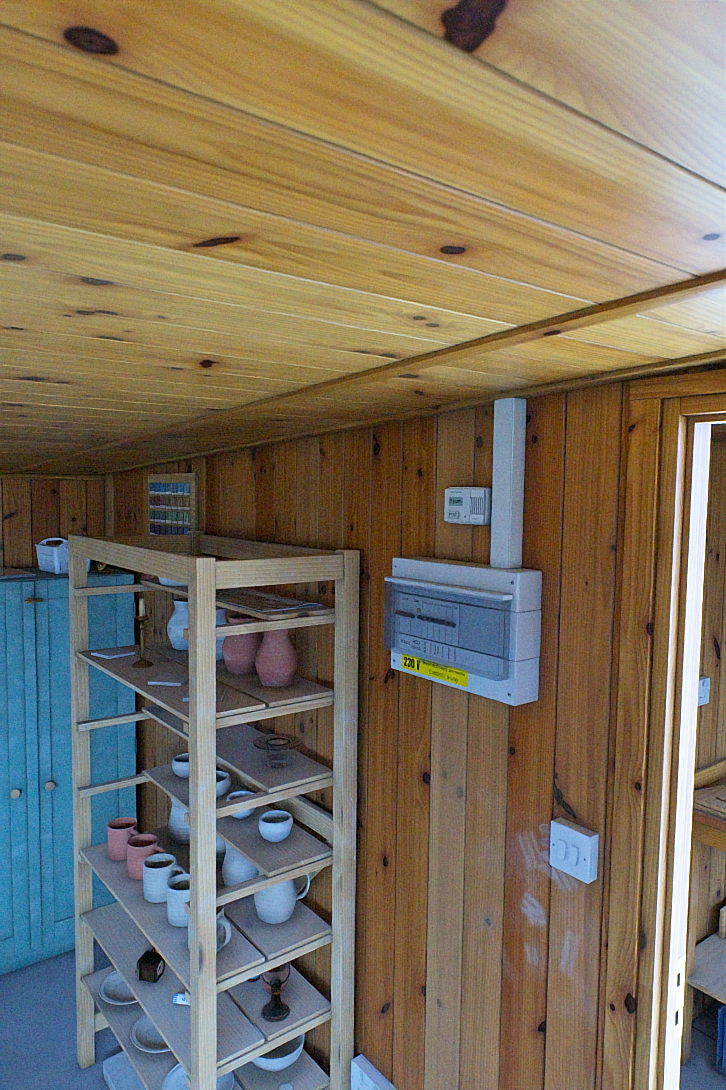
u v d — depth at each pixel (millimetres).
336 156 480
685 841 1279
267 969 1780
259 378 1214
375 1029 1867
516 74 395
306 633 2050
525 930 1464
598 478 1294
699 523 1234
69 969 2838
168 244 625
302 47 369
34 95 405
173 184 515
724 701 2592
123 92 404
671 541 1191
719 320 908
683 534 1202
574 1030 1379
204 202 545
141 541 2359
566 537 1352
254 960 1766
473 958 1582
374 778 1831
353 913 1876
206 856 1608
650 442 1201
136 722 3104
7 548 3076
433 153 479
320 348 1013
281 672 1858
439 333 944
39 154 470
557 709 1383
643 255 674
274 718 2210
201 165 488
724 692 2588
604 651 1298
